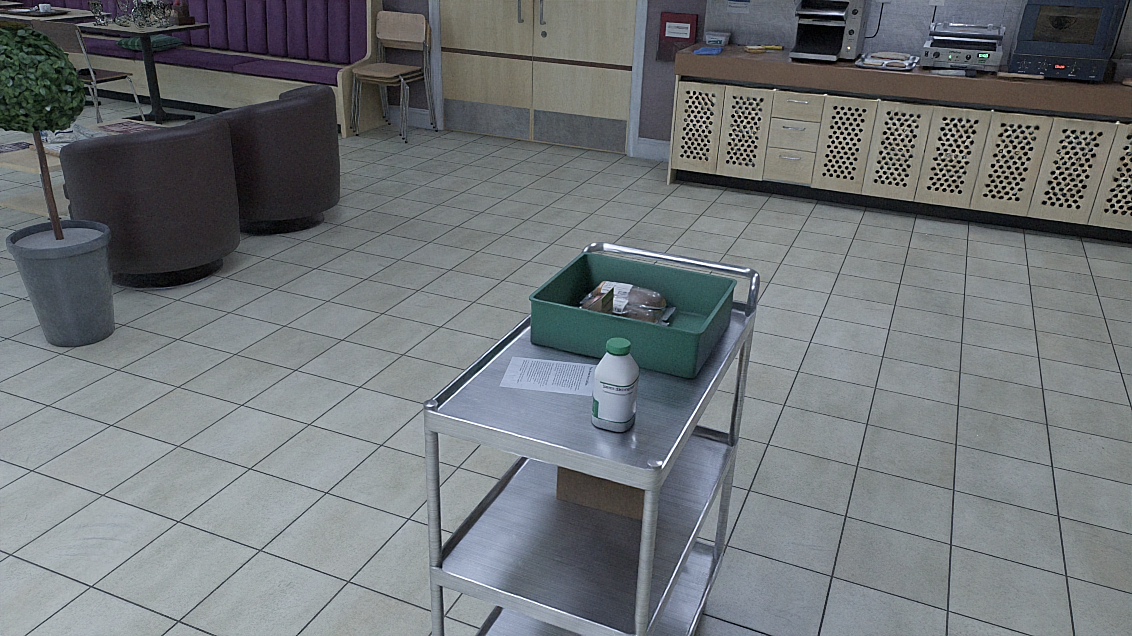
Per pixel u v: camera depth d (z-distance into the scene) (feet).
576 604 5.433
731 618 7.643
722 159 18.918
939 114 16.909
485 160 21.067
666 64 20.634
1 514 8.638
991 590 8.082
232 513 8.735
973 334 13.032
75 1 26.543
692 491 6.525
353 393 10.918
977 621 7.721
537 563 5.758
